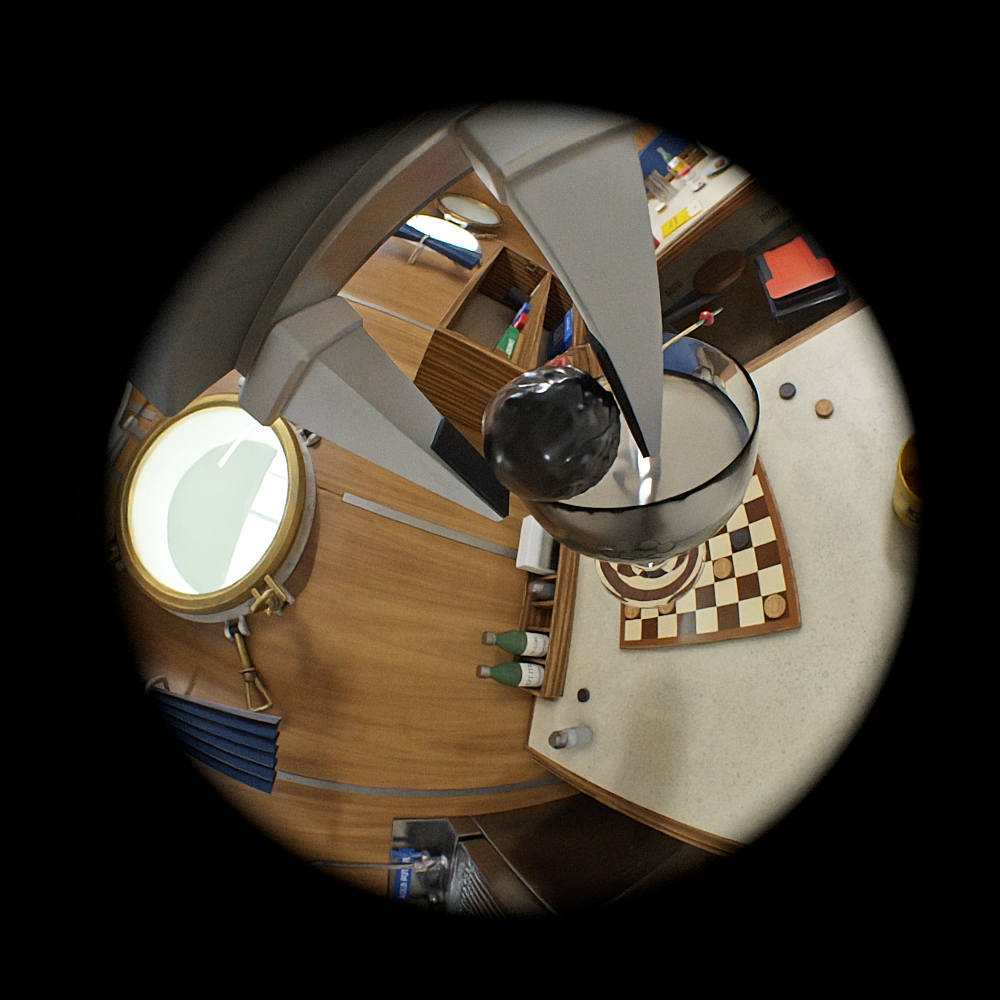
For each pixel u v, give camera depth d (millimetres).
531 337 637
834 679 150
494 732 527
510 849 309
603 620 512
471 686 543
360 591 494
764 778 157
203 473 334
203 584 296
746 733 209
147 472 258
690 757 252
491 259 668
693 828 182
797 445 271
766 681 222
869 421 171
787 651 215
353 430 59
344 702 406
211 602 290
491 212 1211
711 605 325
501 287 919
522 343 695
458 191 1226
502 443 61
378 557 533
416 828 345
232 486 366
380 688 451
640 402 55
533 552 618
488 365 539
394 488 590
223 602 304
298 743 326
